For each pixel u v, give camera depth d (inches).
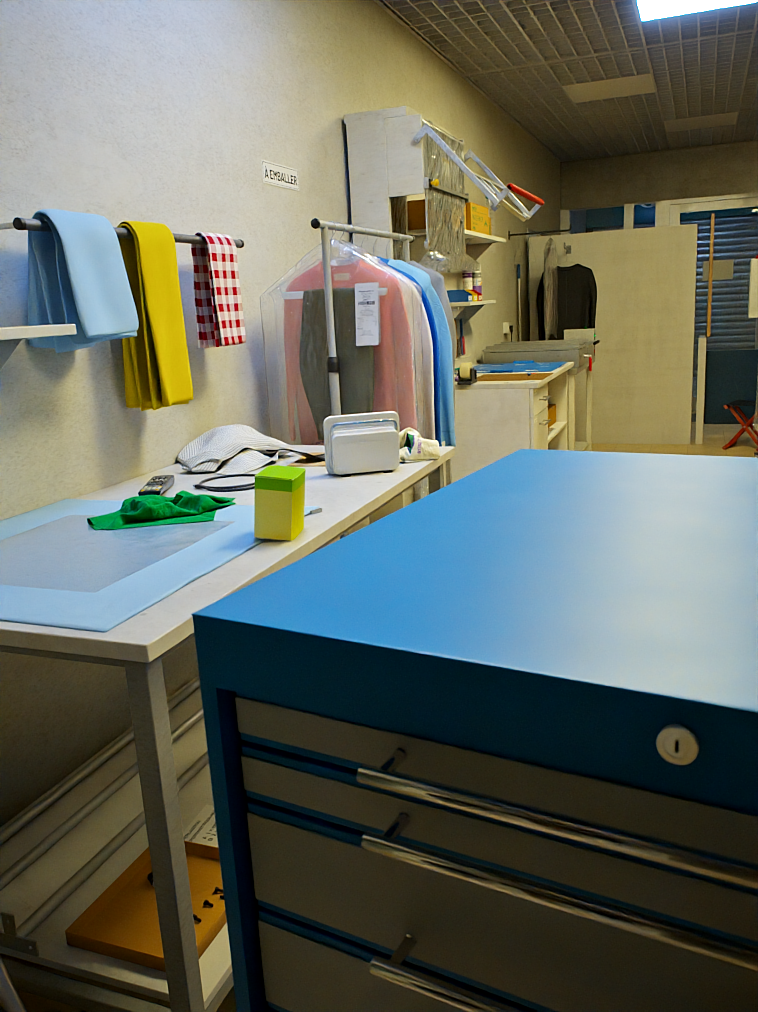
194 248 98.98
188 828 74.19
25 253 78.65
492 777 21.34
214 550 63.37
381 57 161.76
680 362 284.40
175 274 90.79
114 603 52.80
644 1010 20.71
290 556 62.07
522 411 174.76
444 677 20.77
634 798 19.52
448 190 152.90
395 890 23.85
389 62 165.87
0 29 75.02
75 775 82.13
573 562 27.35
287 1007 27.35
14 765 79.48
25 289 78.80
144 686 48.39
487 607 23.80
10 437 77.68
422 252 179.21
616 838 18.38
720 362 293.55
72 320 77.34
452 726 20.99
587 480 39.17
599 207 361.27
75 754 87.36
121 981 57.64
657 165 347.98
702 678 18.76
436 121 195.68
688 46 200.05
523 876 21.64
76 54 84.10
